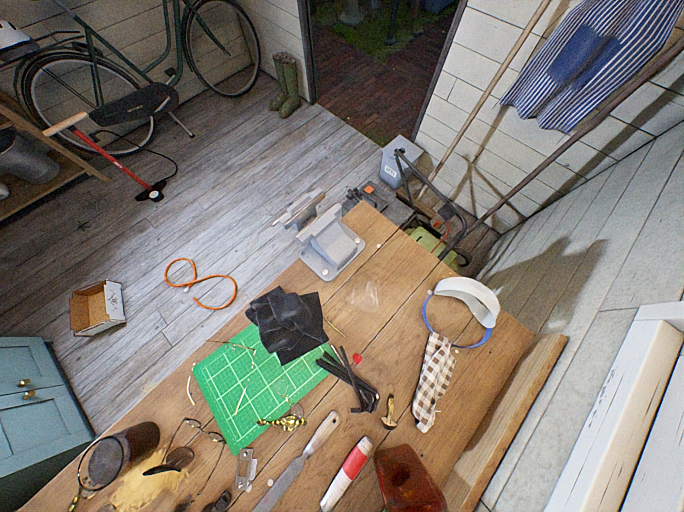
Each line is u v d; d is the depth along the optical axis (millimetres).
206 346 543
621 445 301
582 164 1027
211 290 1485
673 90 736
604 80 773
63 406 1141
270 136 1997
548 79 872
